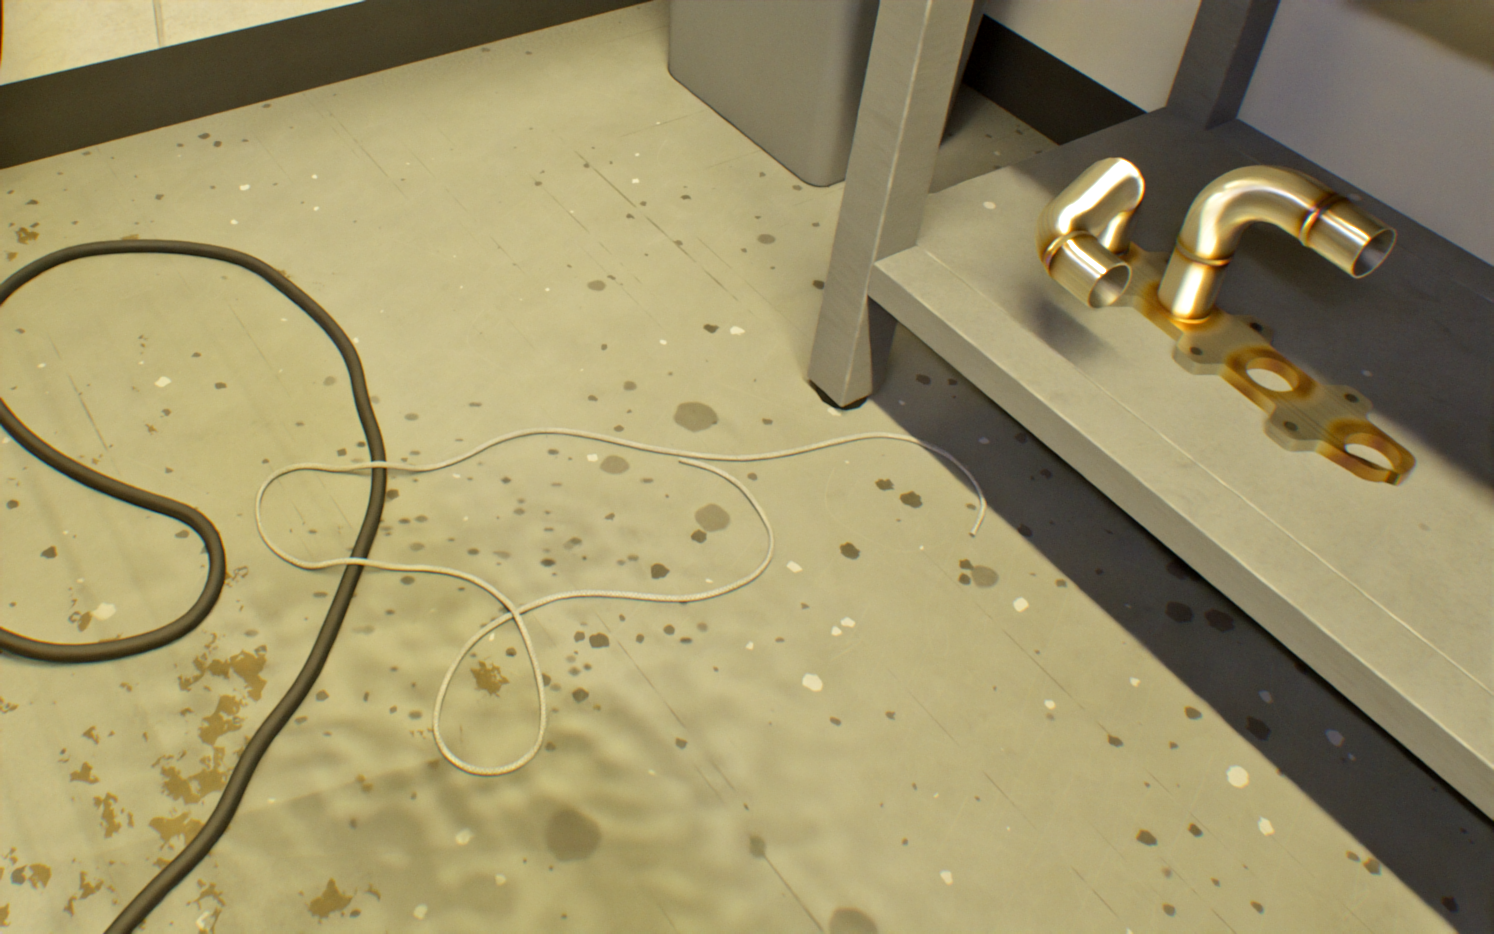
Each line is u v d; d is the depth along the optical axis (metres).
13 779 0.993
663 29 1.889
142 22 1.554
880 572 1.186
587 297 1.443
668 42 1.863
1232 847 1.009
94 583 1.128
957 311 1.176
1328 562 0.985
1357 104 1.392
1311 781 1.055
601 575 1.165
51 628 1.093
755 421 1.317
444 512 1.208
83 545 1.157
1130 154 1.381
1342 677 0.937
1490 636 0.943
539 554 1.179
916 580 1.181
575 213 1.555
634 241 1.522
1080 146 1.387
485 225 1.528
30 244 1.455
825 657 1.115
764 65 1.615
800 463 1.279
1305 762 1.067
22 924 0.915
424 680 1.076
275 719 1.028
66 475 1.215
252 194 1.546
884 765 1.043
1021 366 1.127
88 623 1.098
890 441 1.308
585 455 1.270
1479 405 1.123
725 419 1.317
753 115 1.665
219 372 1.325
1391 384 1.137
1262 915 0.971
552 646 1.108
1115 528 1.240
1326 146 1.432
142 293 1.406
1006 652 1.130
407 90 1.731
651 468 1.263
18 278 1.396
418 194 1.564
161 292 1.409
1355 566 0.983
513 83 1.759
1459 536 1.012
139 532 1.171
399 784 1.007
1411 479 1.054
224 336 1.364
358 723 1.044
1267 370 1.141
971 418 1.338
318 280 1.438
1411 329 1.194
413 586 1.145
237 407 1.291
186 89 1.626
